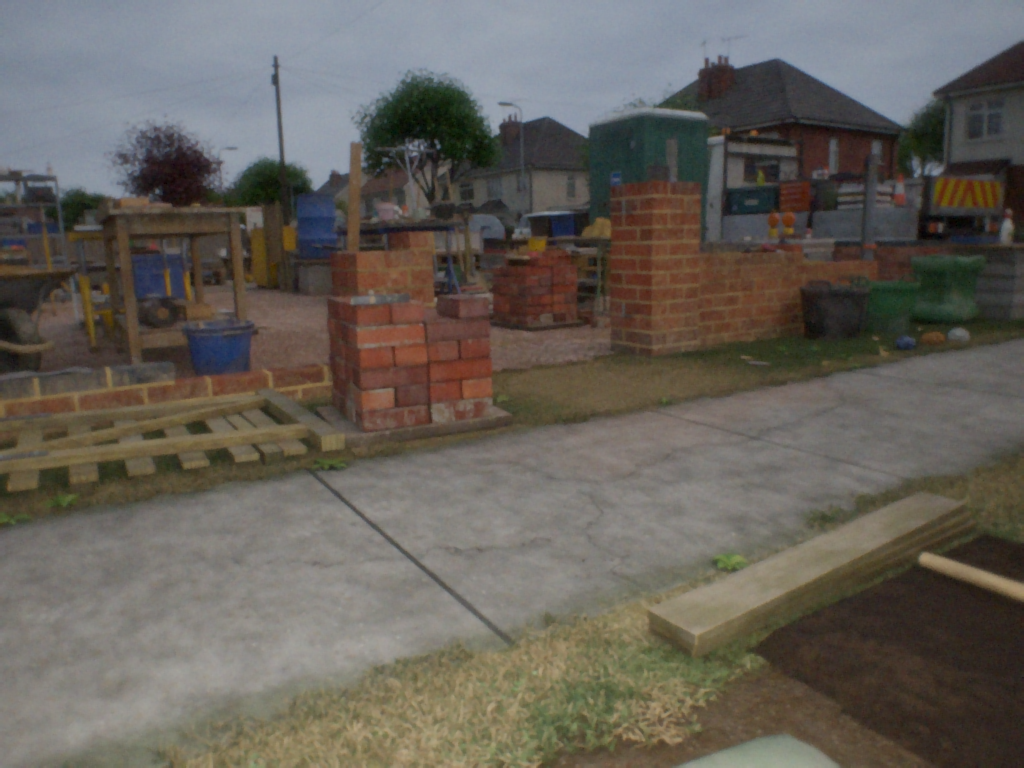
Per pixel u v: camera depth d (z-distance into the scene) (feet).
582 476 6.220
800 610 3.859
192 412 7.802
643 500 5.609
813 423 7.735
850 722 2.962
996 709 2.864
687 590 4.160
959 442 6.868
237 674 3.420
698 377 10.365
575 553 4.694
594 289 19.759
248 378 9.151
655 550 4.702
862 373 10.414
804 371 10.530
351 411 7.716
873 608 3.639
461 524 5.230
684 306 12.387
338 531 5.147
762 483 5.908
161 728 3.024
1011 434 7.077
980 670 3.110
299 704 3.186
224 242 51.973
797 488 5.764
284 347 14.718
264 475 6.437
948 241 23.929
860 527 4.452
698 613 3.497
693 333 12.590
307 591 4.253
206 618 3.953
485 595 4.164
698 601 3.614
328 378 9.699
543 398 9.163
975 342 12.821
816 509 5.309
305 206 29.524
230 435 6.797
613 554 4.662
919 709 2.873
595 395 9.327
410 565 4.574
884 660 3.180
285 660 3.535
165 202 57.641
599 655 3.530
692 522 5.146
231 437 6.764
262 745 2.901
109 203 10.401
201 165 59.355
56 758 2.832
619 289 12.651
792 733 2.912
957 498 5.303
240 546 4.917
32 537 5.119
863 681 3.064
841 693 3.104
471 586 4.279
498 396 9.395
